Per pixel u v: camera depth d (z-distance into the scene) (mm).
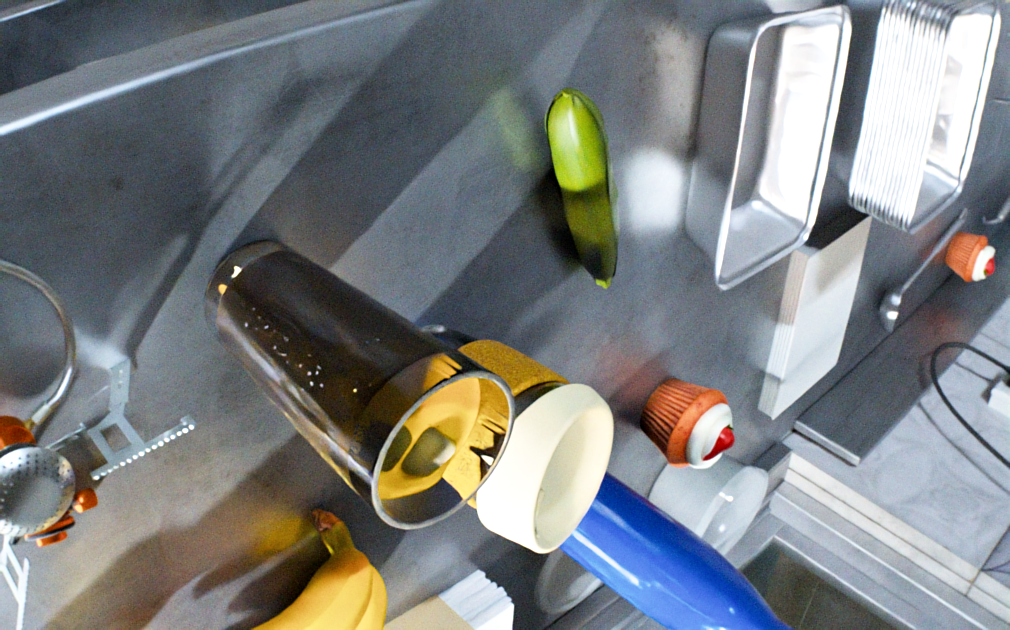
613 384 732
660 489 891
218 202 413
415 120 472
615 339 703
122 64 372
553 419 458
